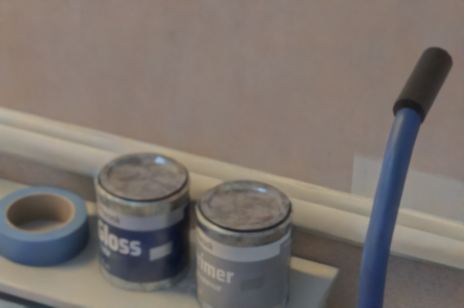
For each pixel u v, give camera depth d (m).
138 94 1.487
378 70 1.382
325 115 1.431
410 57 1.362
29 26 1.479
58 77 1.507
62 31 1.470
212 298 1.428
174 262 1.460
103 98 1.504
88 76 1.494
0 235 1.468
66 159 1.541
